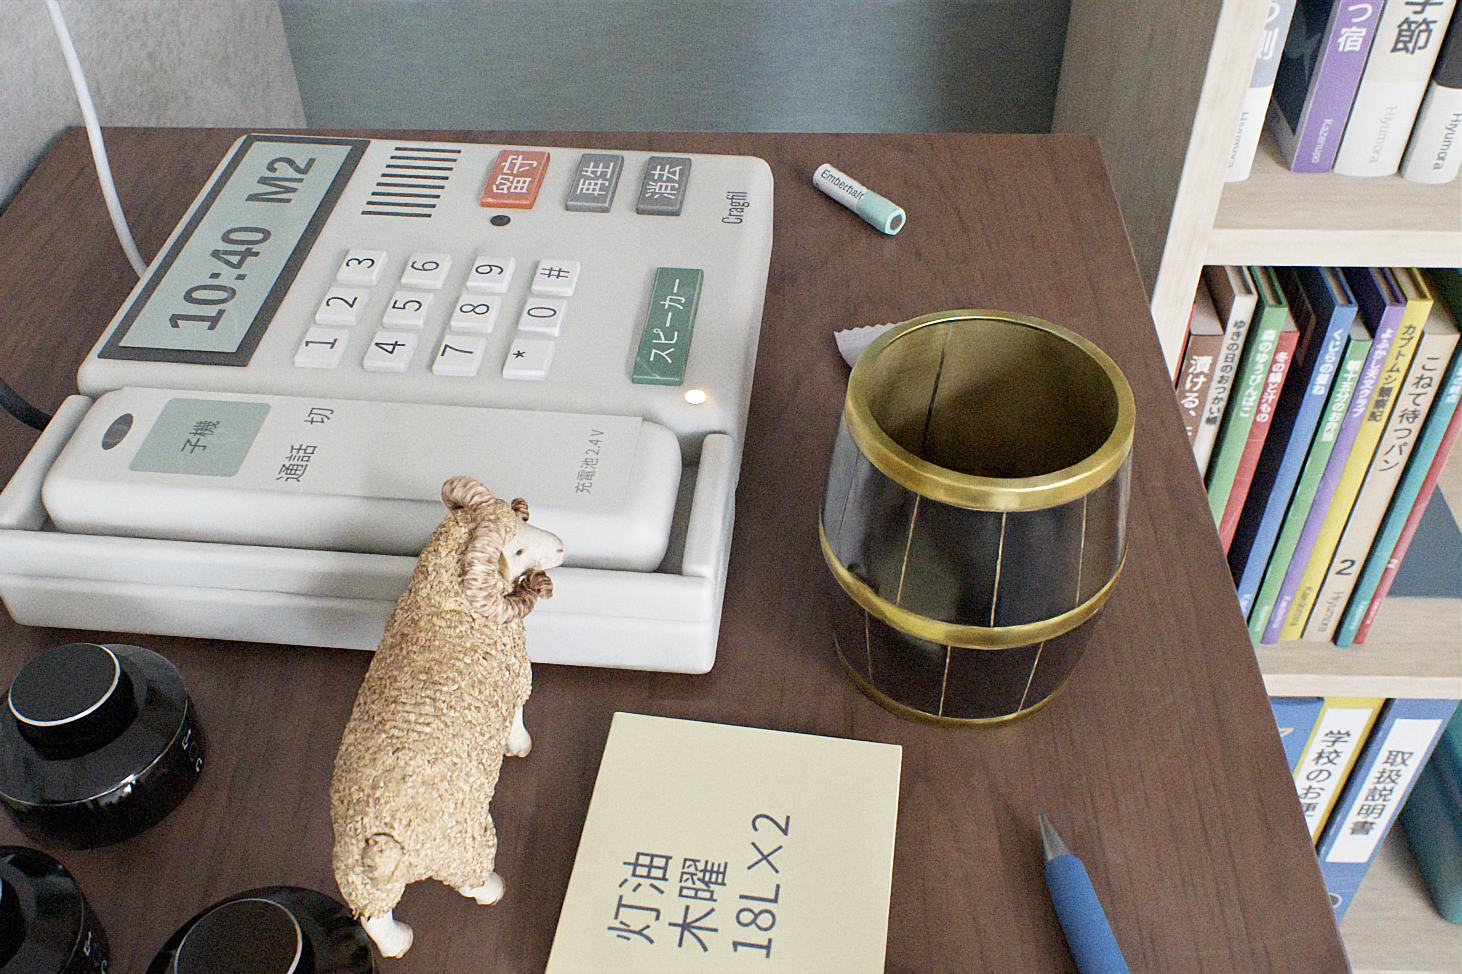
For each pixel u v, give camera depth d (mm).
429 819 298
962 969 334
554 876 352
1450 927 1140
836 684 395
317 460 388
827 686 395
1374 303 736
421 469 385
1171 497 448
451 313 444
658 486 384
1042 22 911
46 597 395
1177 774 373
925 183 583
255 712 390
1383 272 744
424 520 378
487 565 325
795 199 575
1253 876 351
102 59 680
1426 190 687
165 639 409
